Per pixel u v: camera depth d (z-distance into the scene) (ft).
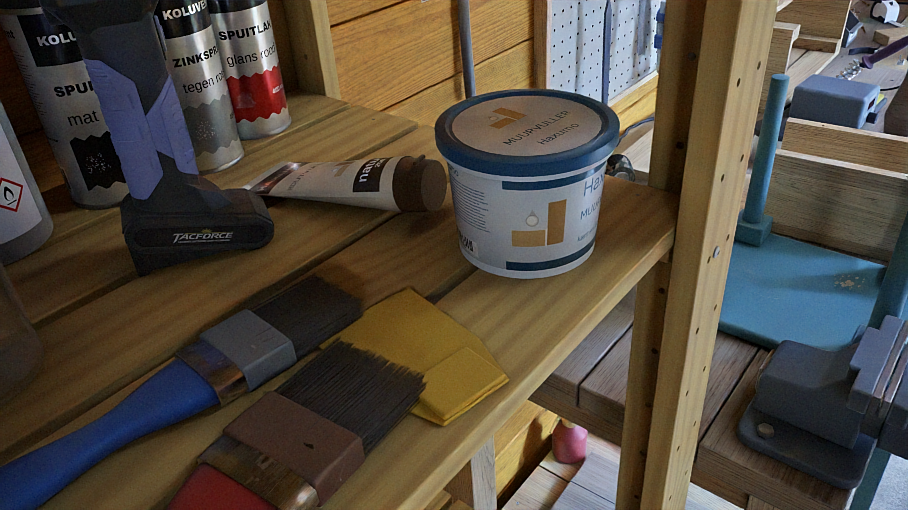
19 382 1.263
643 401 2.095
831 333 3.052
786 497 2.525
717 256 1.660
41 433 1.176
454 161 1.333
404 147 1.995
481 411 1.140
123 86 1.340
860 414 2.452
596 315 1.360
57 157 1.736
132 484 1.059
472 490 4.145
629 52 4.524
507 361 1.235
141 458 1.100
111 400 1.211
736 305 3.245
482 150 1.318
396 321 1.333
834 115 4.805
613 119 1.390
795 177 3.628
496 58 3.553
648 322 1.943
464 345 1.265
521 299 1.380
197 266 1.544
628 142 4.879
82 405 1.218
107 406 1.199
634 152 4.610
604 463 5.210
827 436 2.574
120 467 1.087
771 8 1.404
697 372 1.857
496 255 1.422
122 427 1.098
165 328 1.368
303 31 2.299
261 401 1.110
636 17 4.451
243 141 2.093
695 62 1.526
